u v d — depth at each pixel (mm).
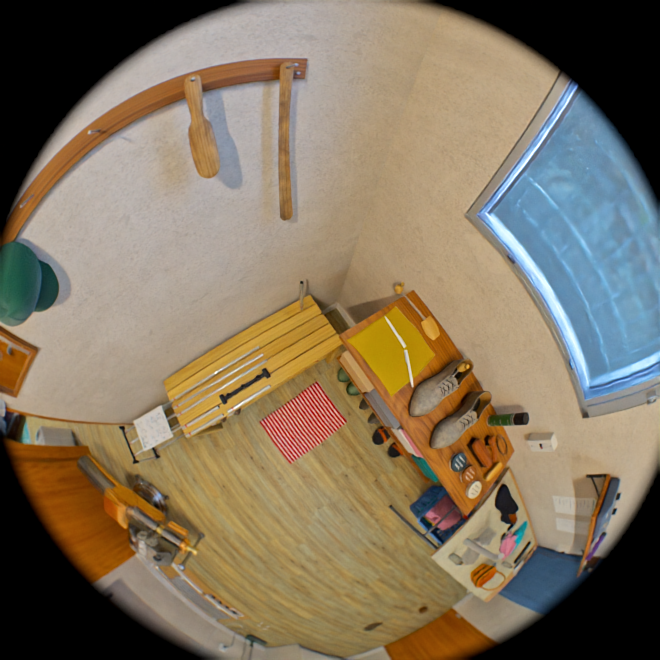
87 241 189
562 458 392
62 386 291
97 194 142
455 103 234
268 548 927
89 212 152
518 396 570
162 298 510
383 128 412
